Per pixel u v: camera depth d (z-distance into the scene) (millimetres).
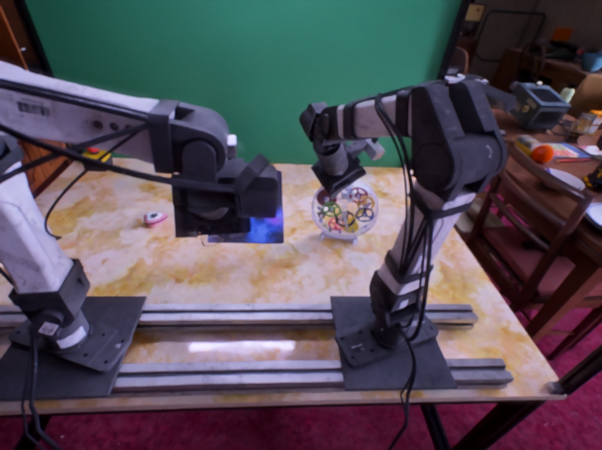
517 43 4239
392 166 1277
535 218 1193
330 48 1004
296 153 1220
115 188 1040
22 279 444
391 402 591
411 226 426
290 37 980
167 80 1038
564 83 2943
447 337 686
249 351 631
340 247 888
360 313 663
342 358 584
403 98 408
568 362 1461
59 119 322
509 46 4252
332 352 641
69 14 918
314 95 1090
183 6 919
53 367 539
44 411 538
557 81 3011
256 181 398
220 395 564
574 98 2873
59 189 1015
